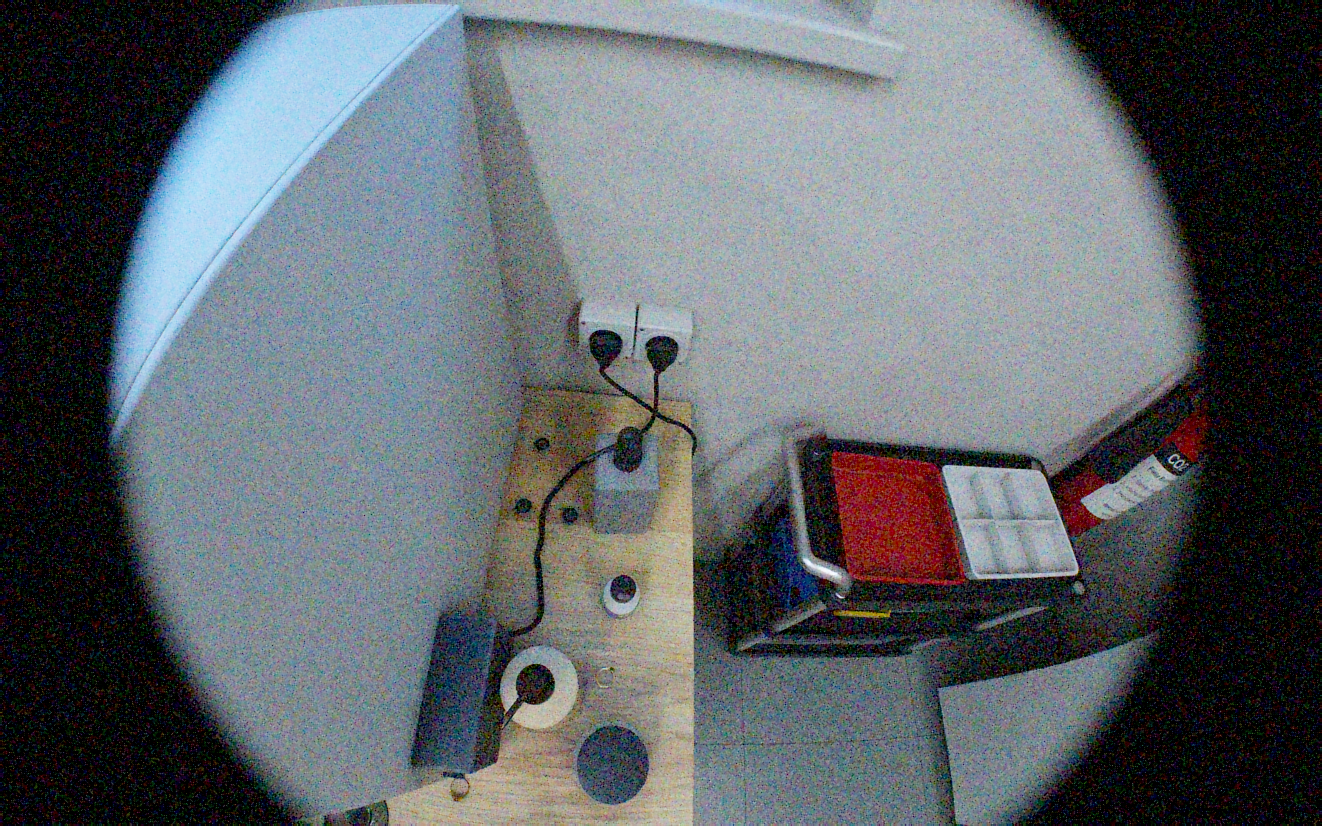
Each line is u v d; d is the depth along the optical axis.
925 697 1.259
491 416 0.522
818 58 0.338
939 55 0.346
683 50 0.359
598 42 0.355
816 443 0.772
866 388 0.715
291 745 0.185
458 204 0.358
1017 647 1.361
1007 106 0.372
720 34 0.328
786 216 0.482
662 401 0.733
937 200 0.456
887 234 0.493
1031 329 0.596
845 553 0.686
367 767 0.262
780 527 0.965
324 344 0.208
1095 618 1.278
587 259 0.535
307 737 0.200
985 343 0.623
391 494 0.292
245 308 0.155
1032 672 0.905
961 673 1.305
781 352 0.654
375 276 0.248
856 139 0.412
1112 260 0.493
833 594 0.667
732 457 0.903
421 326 0.316
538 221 0.495
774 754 1.148
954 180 0.437
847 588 0.630
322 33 0.258
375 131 0.225
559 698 0.388
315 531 0.211
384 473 0.280
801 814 1.074
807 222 0.487
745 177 0.449
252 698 0.162
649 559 0.596
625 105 0.397
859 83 0.372
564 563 0.581
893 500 0.785
